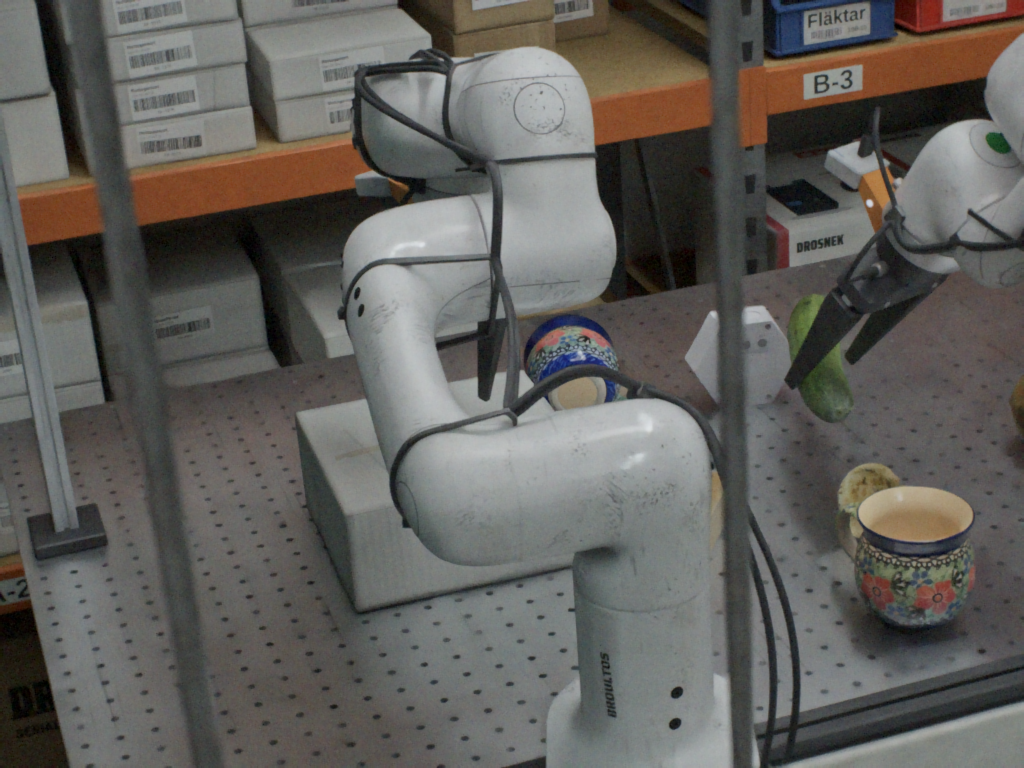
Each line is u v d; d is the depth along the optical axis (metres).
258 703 1.463
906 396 1.837
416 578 1.565
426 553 1.559
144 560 1.663
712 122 0.318
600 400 1.788
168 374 2.328
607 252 1.260
